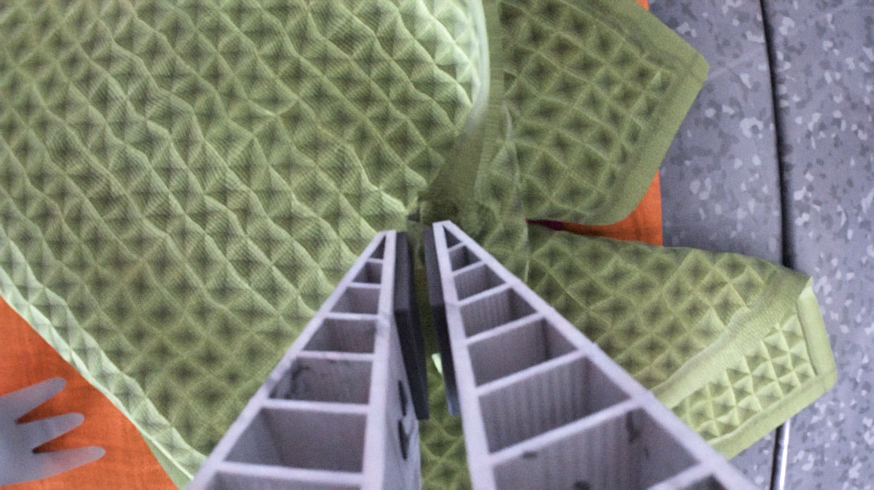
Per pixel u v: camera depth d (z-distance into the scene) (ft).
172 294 0.369
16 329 0.438
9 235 0.347
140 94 0.358
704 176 0.451
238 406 0.376
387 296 0.255
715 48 0.442
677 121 0.411
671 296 0.411
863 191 0.457
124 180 0.362
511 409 0.179
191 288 0.372
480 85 0.339
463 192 0.339
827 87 0.448
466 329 0.238
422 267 0.320
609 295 0.415
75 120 0.353
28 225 0.350
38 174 0.349
